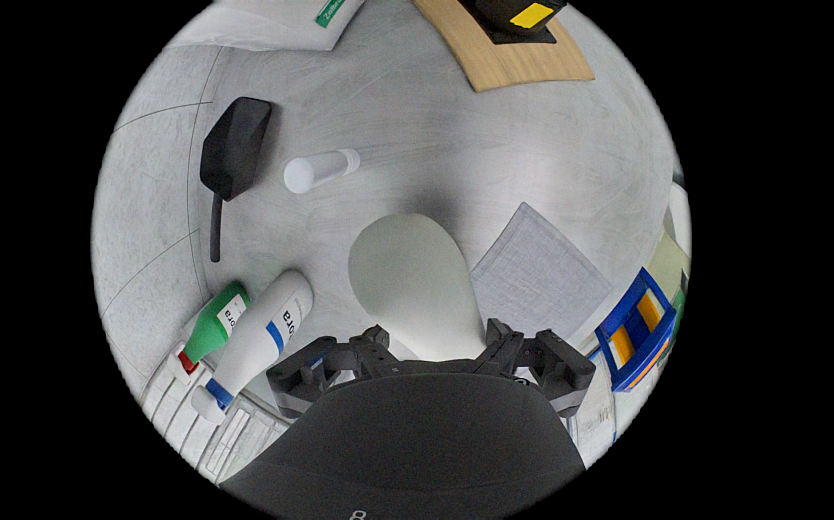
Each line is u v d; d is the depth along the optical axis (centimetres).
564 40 7.2
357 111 17.8
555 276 20.2
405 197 20.7
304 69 16.2
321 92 17.4
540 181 16.8
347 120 18.4
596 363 107.8
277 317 21.2
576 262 18.8
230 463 59.5
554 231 18.2
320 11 8.4
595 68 7.7
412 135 18.0
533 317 23.2
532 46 9.5
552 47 8.6
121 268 10.2
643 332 42.3
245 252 29.3
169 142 15.1
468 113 15.9
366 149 19.4
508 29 8.8
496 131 16.0
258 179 23.2
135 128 6.2
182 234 26.6
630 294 60.1
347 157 16.6
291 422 29.3
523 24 6.8
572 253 18.5
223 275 34.4
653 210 11.2
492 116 15.5
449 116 16.5
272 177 22.6
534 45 9.4
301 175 11.5
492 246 20.7
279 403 6.5
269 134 20.3
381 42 13.9
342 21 11.5
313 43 12.1
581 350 139.7
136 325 13.4
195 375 36.2
